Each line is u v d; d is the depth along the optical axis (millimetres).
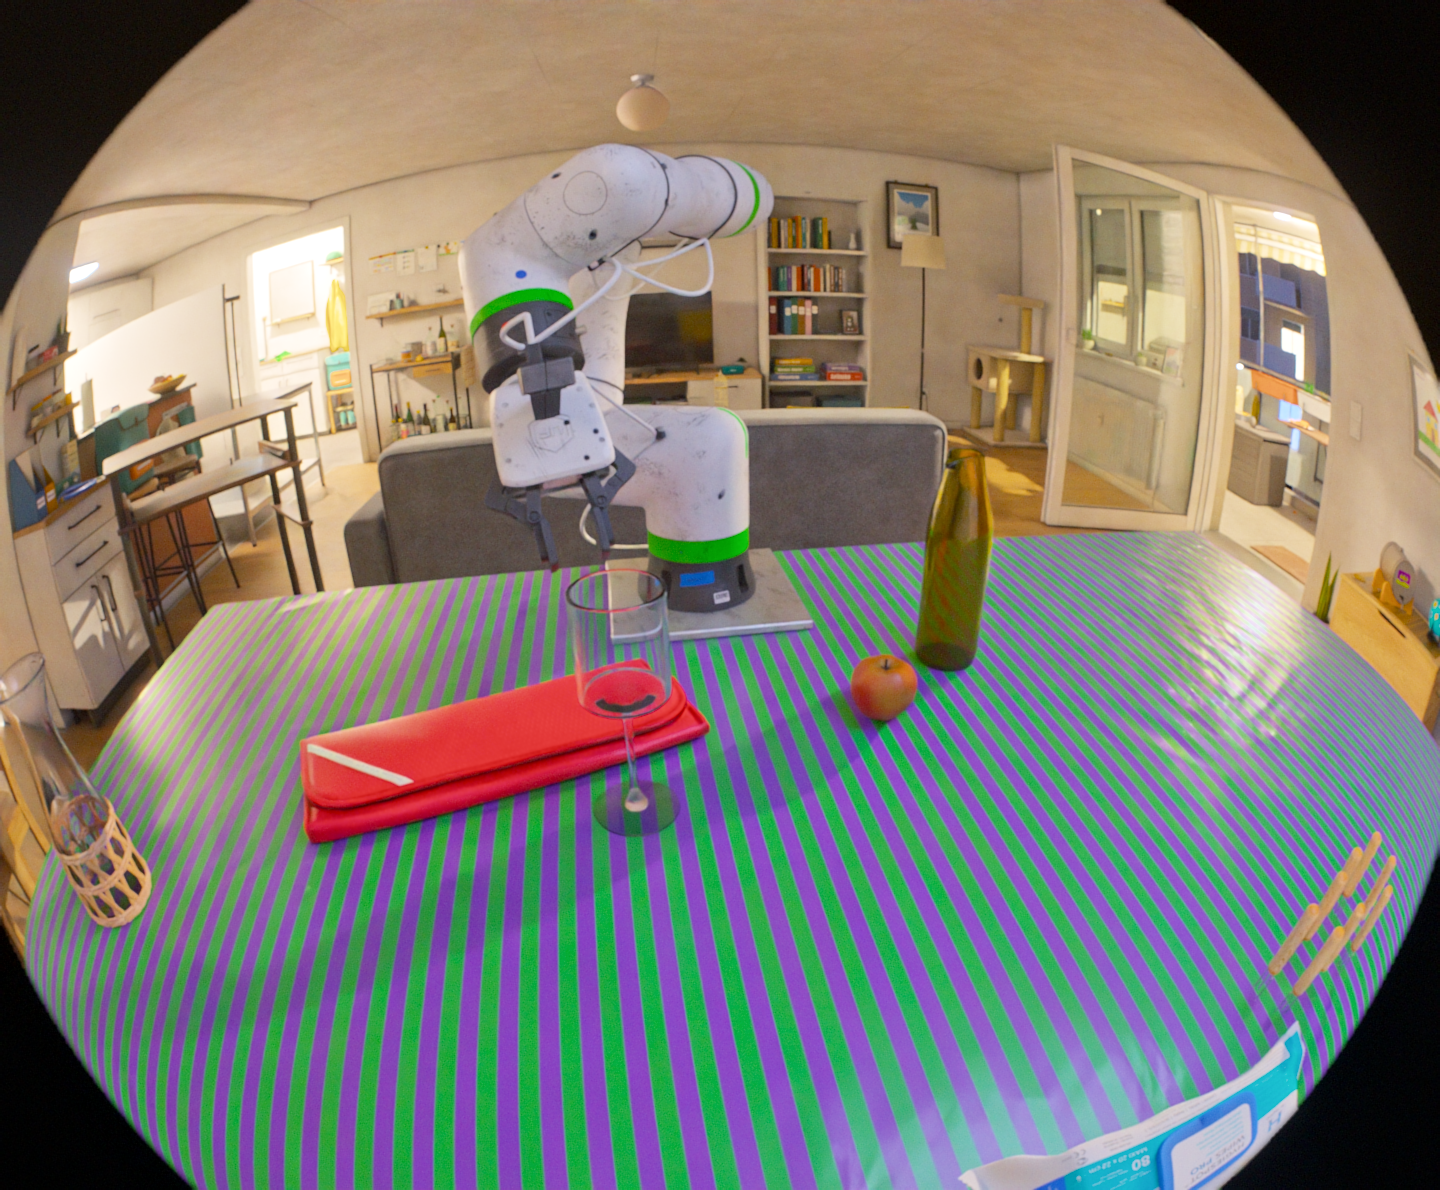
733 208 801
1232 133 1687
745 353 5388
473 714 725
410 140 3321
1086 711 744
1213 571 1088
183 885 507
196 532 3380
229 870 537
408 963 475
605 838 609
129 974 386
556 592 1061
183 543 3087
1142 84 1679
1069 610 966
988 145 3895
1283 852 492
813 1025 434
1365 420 1932
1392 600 1702
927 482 2225
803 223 4706
